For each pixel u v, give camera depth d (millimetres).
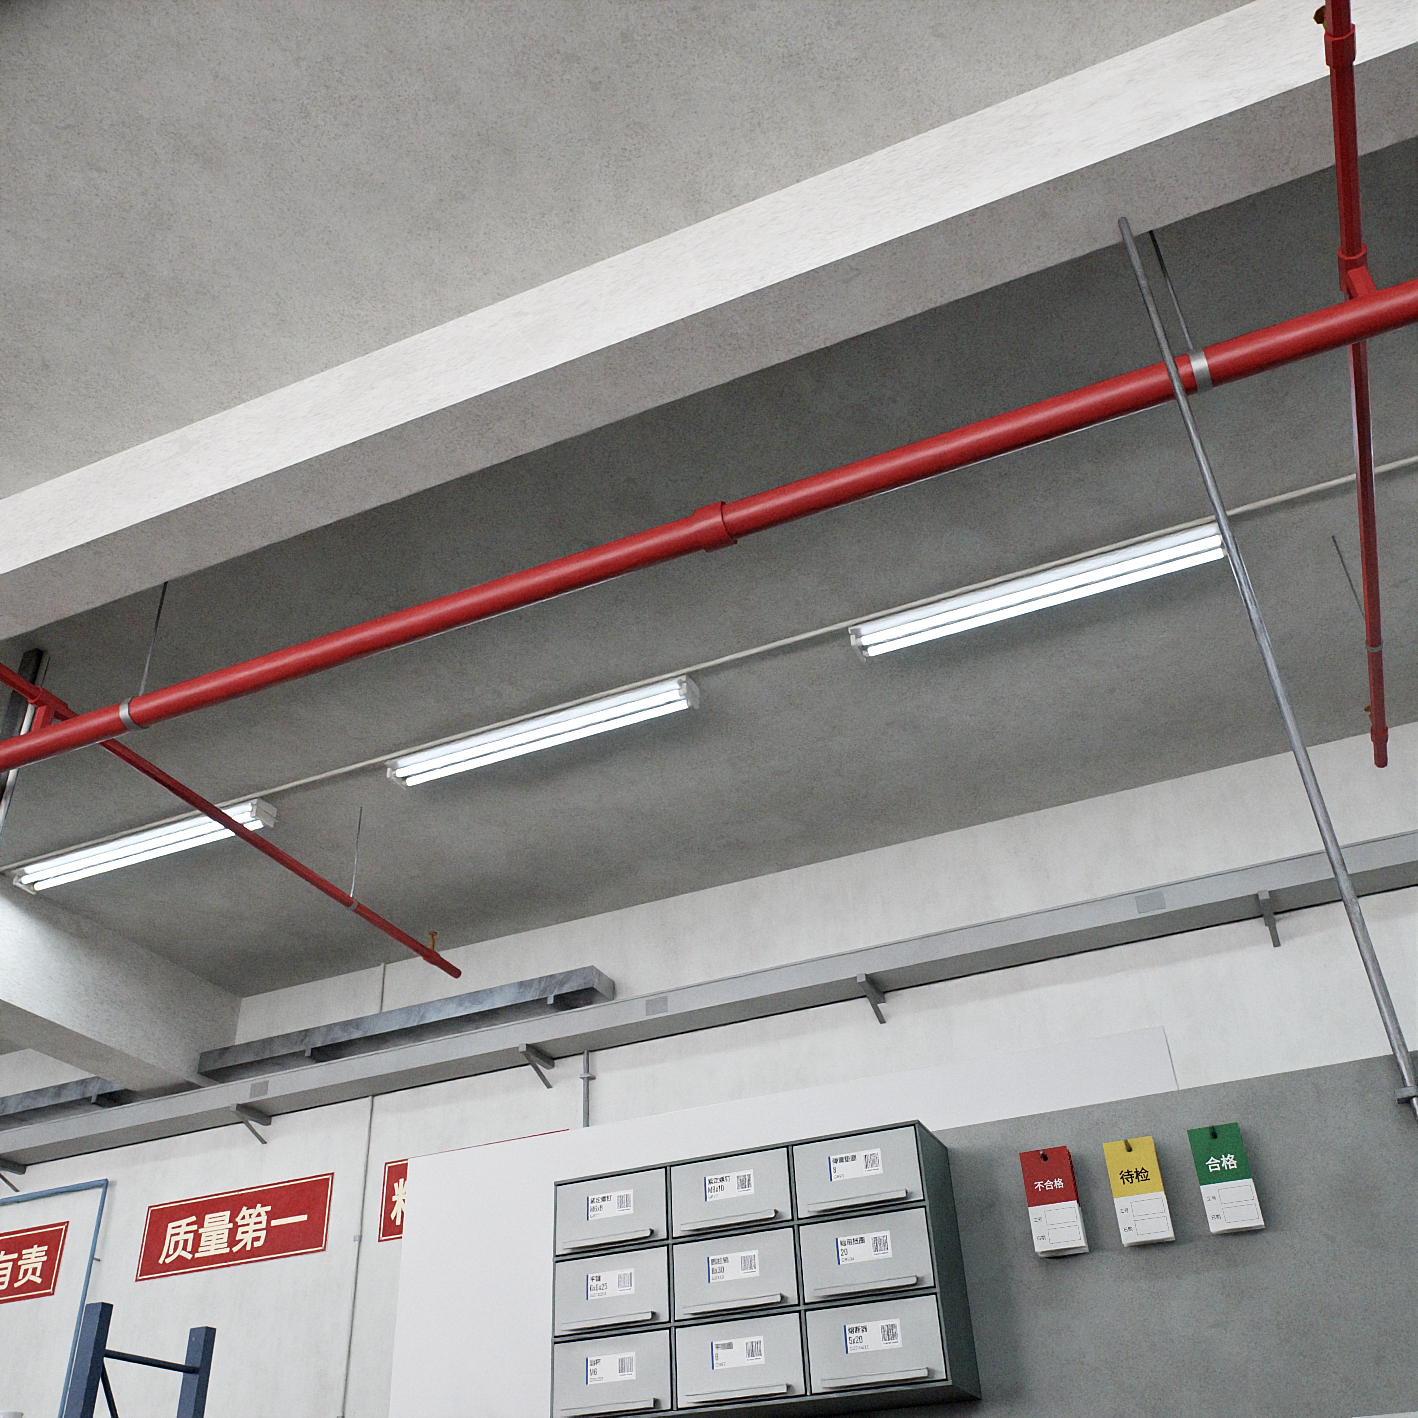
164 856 5745
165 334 3518
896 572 4421
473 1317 2557
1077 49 2988
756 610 4552
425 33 2899
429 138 3098
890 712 5083
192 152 3102
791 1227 2028
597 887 6139
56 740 3935
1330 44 2537
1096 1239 1993
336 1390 5685
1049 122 2984
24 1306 6548
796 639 4659
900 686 4948
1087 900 5206
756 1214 2029
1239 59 2847
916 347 3657
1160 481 4122
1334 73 2588
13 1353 6436
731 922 6055
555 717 4937
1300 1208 1909
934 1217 1965
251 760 5171
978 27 2938
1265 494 4189
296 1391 5756
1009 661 4849
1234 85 2814
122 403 3702
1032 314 3581
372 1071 6140
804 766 5370
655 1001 5738
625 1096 5834
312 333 3535
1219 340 3680
